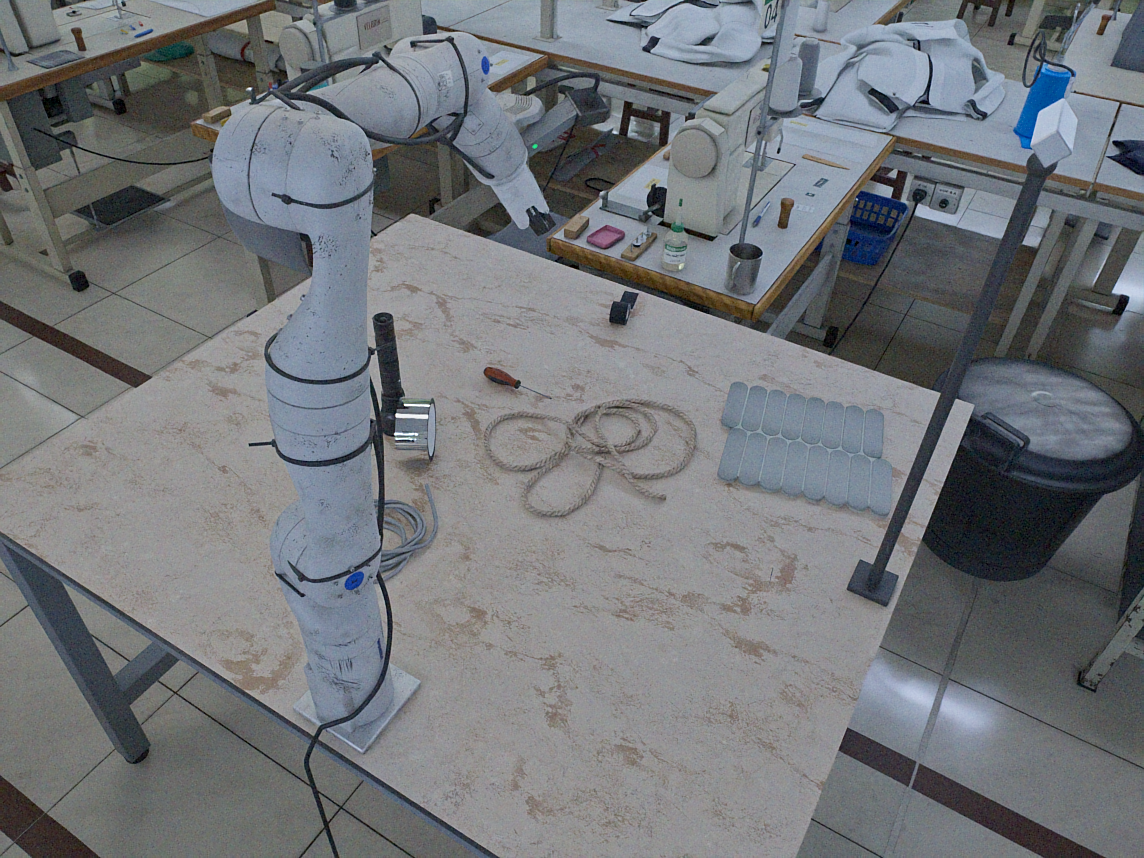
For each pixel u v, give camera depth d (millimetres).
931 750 1970
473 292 1870
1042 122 855
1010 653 2169
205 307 3189
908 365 3043
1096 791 1908
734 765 1090
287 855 1762
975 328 996
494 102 1003
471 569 1310
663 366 1695
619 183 2367
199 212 3713
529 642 1217
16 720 1963
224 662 1180
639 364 1698
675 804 1051
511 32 3267
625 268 2063
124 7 3361
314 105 748
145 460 1464
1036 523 2145
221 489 1419
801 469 1479
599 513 1402
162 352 2983
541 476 1461
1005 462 2055
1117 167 2528
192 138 3501
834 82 2787
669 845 1015
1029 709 2054
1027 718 2036
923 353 3099
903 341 3150
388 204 3811
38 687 2026
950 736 1997
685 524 1389
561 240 2190
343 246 694
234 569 1298
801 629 1245
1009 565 2278
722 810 1047
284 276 3359
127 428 1521
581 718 1132
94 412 2744
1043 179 877
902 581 1315
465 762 1084
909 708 2047
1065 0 6202
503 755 1092
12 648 2102
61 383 2845
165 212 3705
